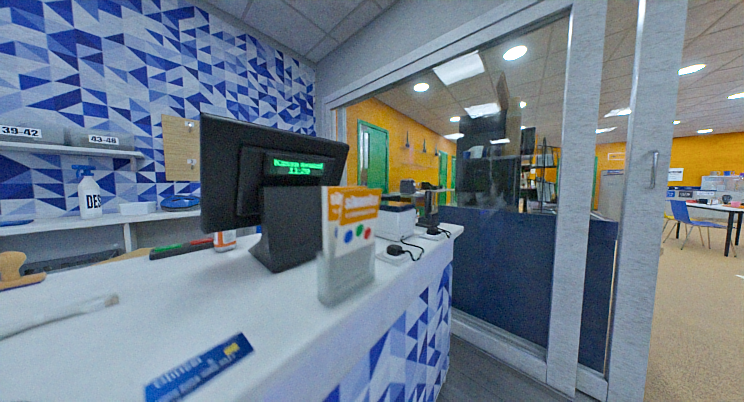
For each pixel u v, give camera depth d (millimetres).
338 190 329
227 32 1577
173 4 1334
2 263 346
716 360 1105
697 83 2637
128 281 386
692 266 2346
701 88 2776
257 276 409
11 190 939
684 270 2238
